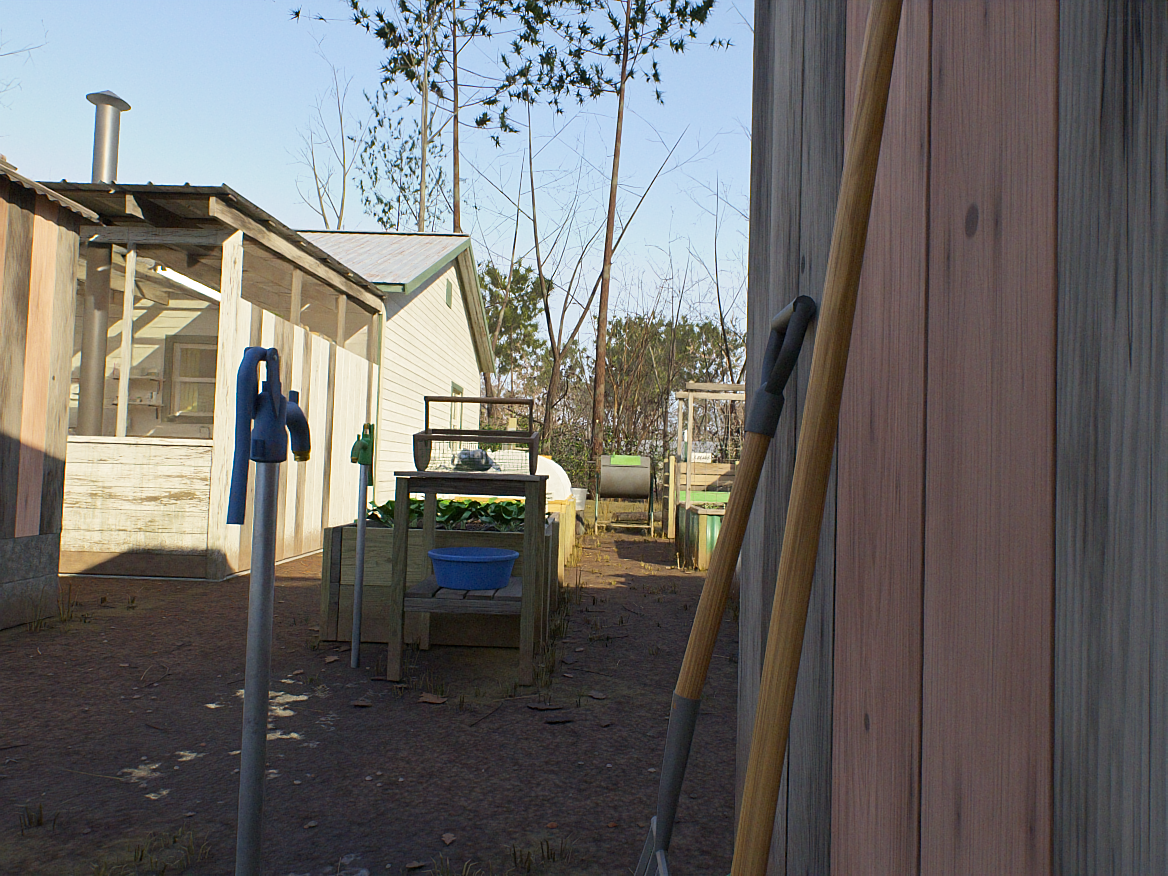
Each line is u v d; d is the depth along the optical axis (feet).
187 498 16.225
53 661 9.446
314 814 5.572
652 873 3.419
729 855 5.167
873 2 1.873
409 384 31.880
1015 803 1.632
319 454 21.854
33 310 11.432
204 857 4.927
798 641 1.792
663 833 3.320
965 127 1.957
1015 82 1.724
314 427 21.404
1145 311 1.288
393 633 9.044
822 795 2.949
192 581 15.995
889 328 2.424
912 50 2.312
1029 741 1.588
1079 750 1.423
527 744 7.128
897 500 2.316
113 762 6.405
